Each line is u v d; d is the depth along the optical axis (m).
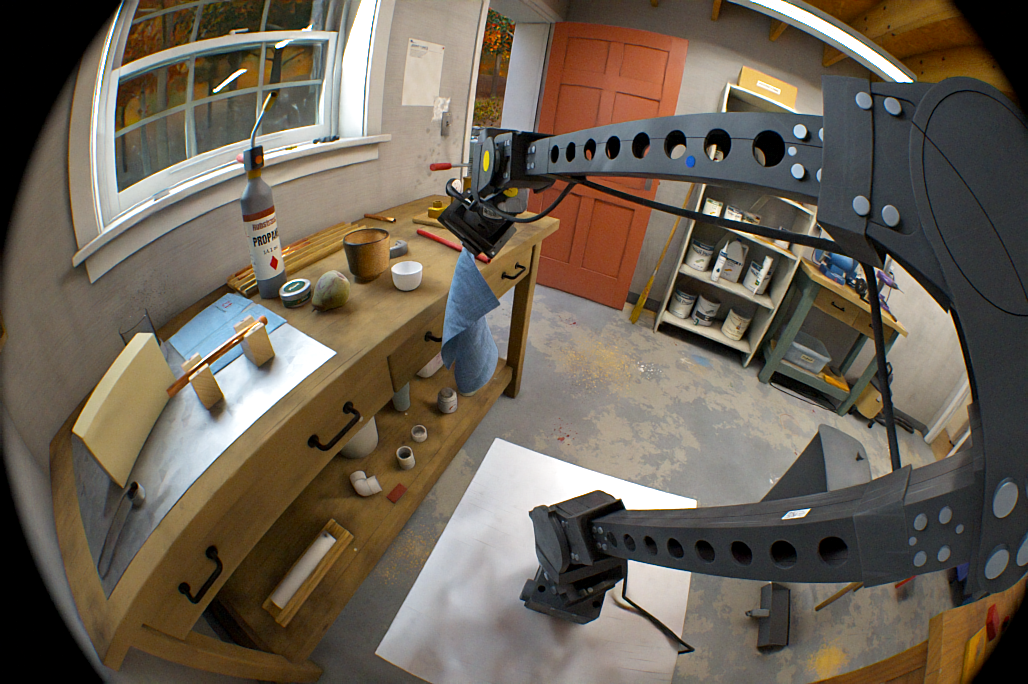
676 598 0.385
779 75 1.248
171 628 0.140
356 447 1.014
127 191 0.275
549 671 0.295
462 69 1.096
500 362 1.575
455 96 1.159
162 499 0.208
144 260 0.354
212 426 0.323
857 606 0.753
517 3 1.198
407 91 0.920
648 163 0.156
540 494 0.516
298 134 0.742
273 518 0.412
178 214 0.404
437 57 0.937
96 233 0.185
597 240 2.312
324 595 0.659
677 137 0.165
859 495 0.085
